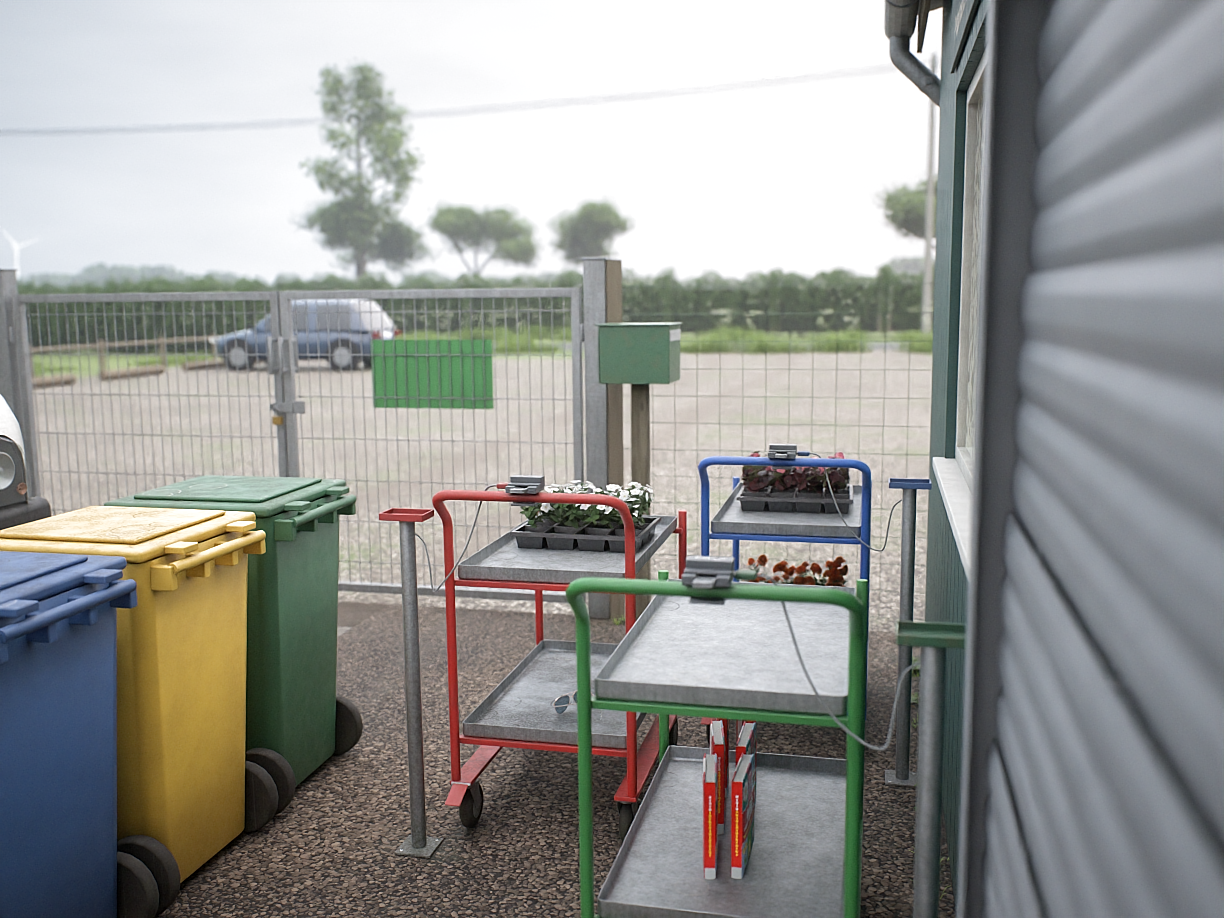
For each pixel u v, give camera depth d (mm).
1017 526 1325
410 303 41917
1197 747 584
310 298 5265
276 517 3093
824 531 3452
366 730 3831
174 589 2574
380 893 2779
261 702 3166
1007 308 1382
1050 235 1190
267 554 3086
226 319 30351
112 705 2468
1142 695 705
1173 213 691
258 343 23200
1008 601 1343
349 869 2898
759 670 2226
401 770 3503
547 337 40097
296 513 3204
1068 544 988
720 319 39216
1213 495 566
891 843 3004
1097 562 877
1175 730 627
